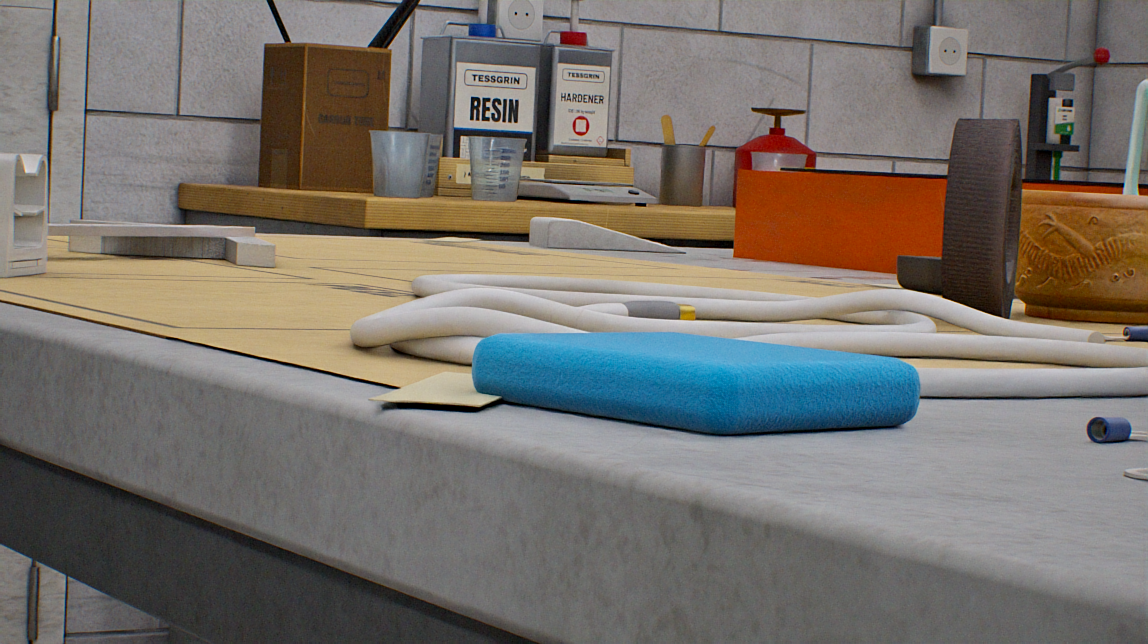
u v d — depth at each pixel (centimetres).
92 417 71.9
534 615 50.7
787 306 95.4
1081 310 108.5
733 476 47.5
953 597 39.7
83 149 383.7
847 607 42.0
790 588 43.3
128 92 386.3
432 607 60.7
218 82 393.8
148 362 68.5
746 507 44.6
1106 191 140.3
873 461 51.2
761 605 44.1
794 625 43.2
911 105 464.5
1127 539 41.6
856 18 456.5
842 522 42.4
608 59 412.2
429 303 77.6
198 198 384.2
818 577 42.7
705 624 45.5
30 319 79.2
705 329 80.7
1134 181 123.4
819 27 452.4
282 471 61.0
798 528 43.2
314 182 379.6
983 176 98.6
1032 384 68.2
